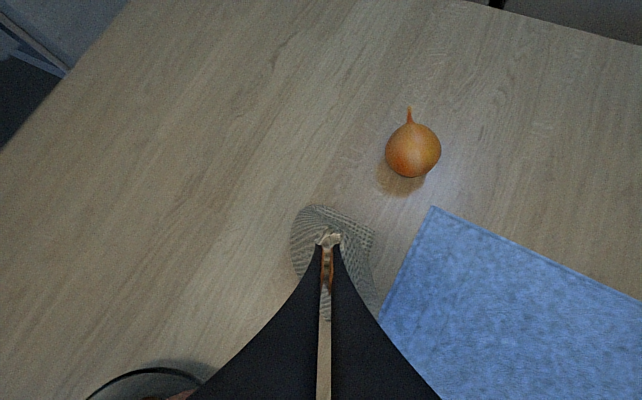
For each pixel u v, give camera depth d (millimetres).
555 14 847
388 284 407
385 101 494
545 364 358
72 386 408
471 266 399
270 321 104
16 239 486
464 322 380
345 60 528
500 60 496
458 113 474
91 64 587
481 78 489
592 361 354
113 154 517
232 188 474
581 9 808
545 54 491
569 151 438
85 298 444
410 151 386
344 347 96
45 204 500
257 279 427
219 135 507
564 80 473
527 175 433
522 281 388
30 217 496
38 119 558
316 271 131
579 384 348
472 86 486
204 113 524
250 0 596
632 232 396
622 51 478
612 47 482
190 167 494
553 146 442
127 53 586
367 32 542
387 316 391
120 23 613
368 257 417
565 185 423
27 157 534
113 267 454
